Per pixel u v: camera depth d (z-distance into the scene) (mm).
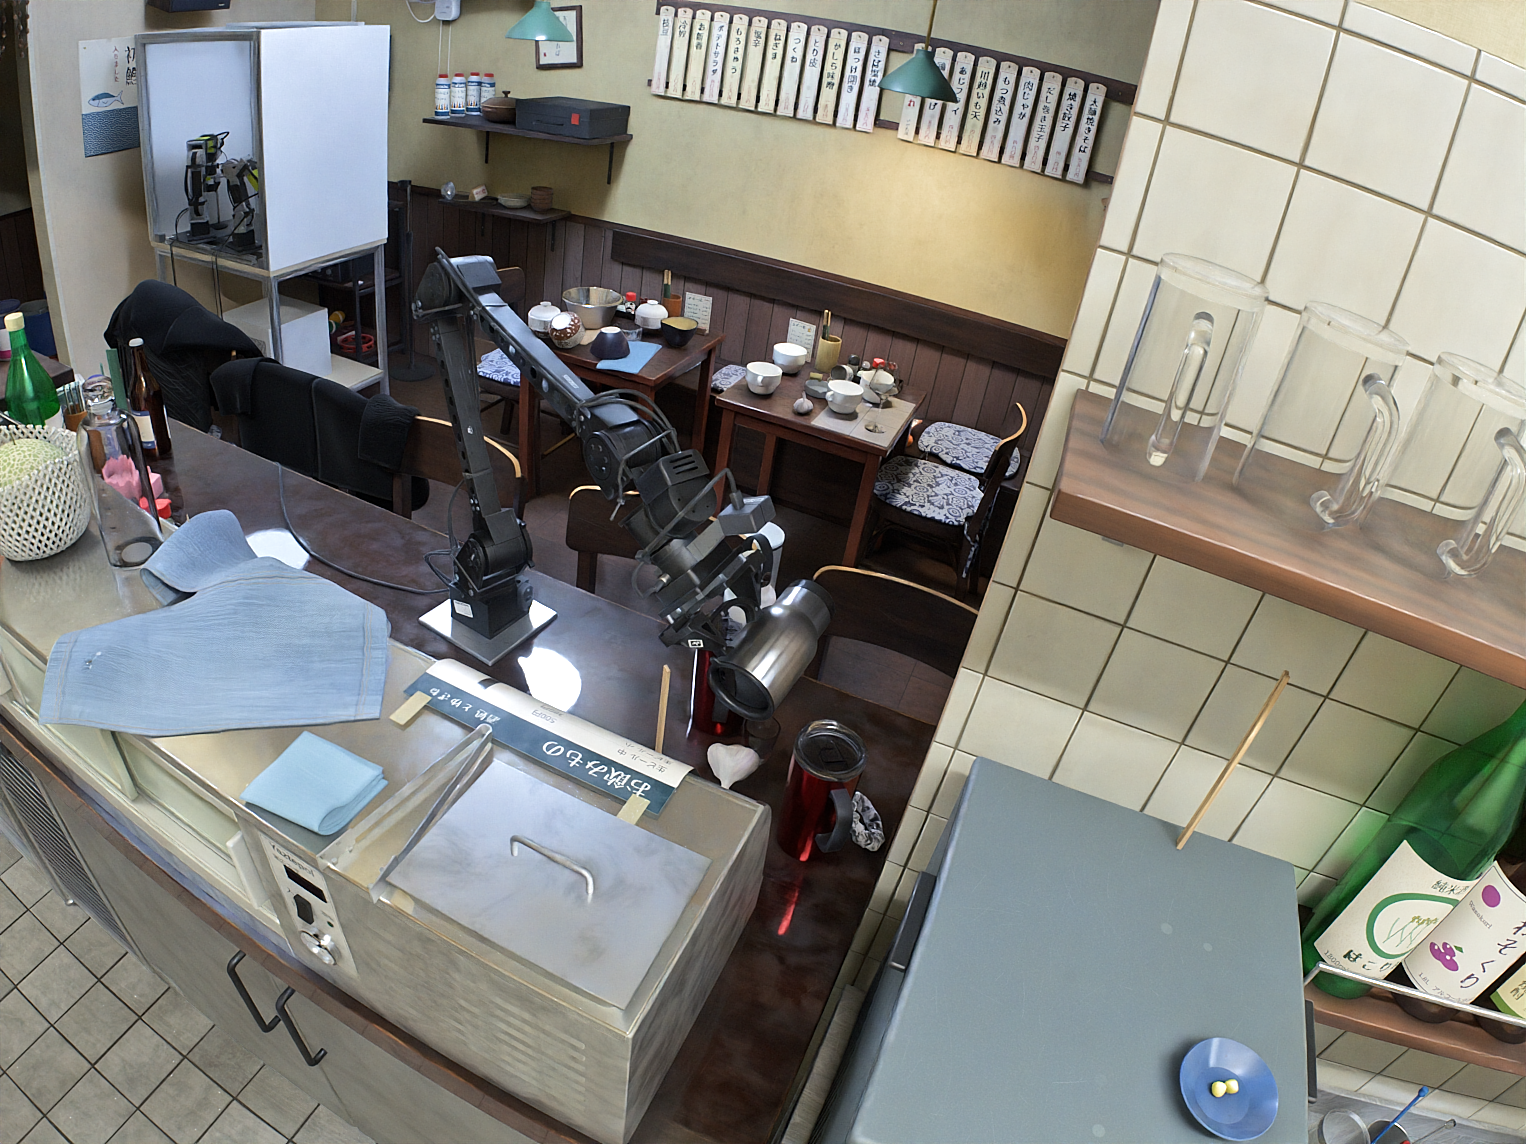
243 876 741
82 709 700
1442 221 493
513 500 1833
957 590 2971
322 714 789
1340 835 745
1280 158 526
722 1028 866
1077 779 836
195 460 1647
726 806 785
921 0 2873
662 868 673
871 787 1199
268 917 805
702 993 845
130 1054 1415
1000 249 3215
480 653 1298
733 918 862
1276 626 682
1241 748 656
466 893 621
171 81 3010
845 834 986
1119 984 599
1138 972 609
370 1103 1156
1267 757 740
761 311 3728
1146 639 738
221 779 702
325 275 4080
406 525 1567
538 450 3436
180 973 1331
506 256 4091
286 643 845
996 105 2939
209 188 3335
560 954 592
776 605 994
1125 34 2660
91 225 3150
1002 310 3324
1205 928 649
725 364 3851
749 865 835
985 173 3099
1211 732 753
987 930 635
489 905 616
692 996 787
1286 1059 543
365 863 665
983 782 772
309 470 2096
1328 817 740
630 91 3464
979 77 2915
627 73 3429
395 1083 1014
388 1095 1071
